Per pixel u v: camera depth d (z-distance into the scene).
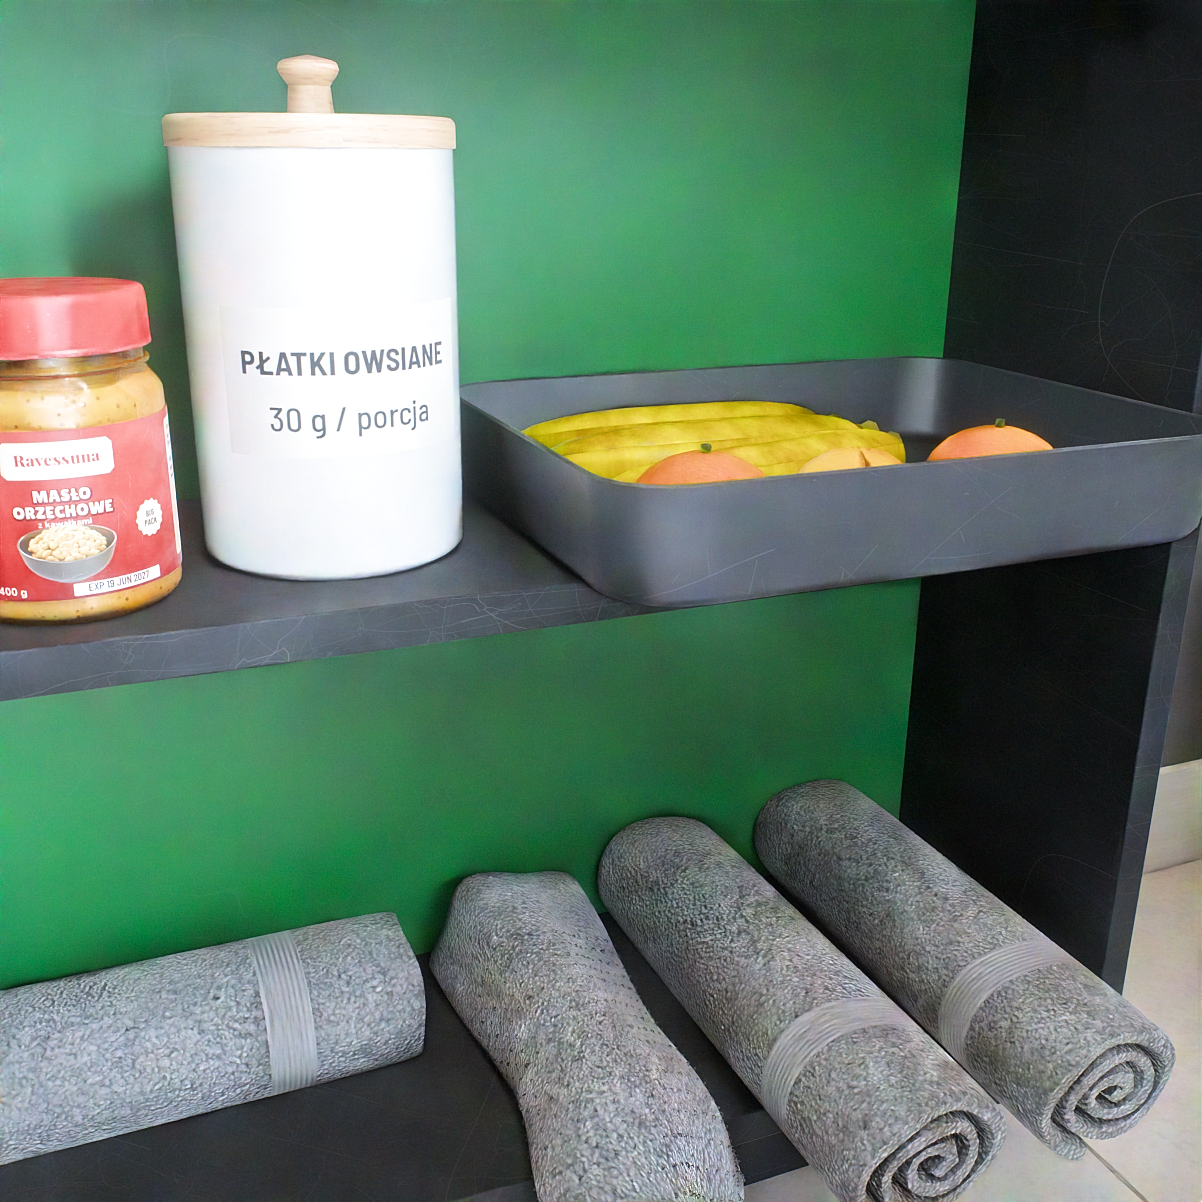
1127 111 0.614
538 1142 0.563
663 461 0.492
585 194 0.650
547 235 0.649
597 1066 0.574
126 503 0.452
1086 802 0.696
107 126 0.559
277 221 0.457
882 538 0.494
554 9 0.616
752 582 0.478
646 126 0.651
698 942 0.665
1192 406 0.599
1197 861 1.008
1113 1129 0.601
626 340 0.683
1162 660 0.643
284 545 0.497
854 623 0.799
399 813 0.717
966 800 0.793
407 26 0.593
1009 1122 0.735
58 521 0.439
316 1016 0.614
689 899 0.691
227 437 0.491
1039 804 0.731
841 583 0.497
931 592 0.801
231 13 0.564
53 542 0.441
